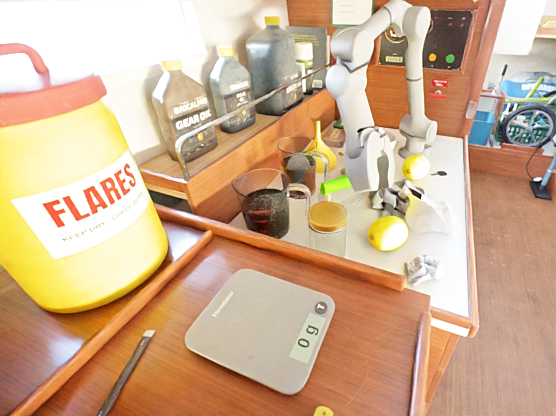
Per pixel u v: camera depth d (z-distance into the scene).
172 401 0.319
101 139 0.351
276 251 0.496
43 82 0.310
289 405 0.316
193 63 0.767
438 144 1.091
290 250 0.481
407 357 0.359
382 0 1.024
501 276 1.613
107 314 0.405
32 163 0.298
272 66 0.852
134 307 0.398
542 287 1.553
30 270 0.352
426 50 1.020
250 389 0.329
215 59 0.844
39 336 0.378
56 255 0.349
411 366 0.350
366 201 0.782
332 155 0.924
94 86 0.341
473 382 1.166
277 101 0.909
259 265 0.481
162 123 0.621
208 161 0.682
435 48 1.006
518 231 1.926
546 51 3.603
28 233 0.325
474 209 2.124
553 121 2.266
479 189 2.348
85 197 0.345
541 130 2.449
